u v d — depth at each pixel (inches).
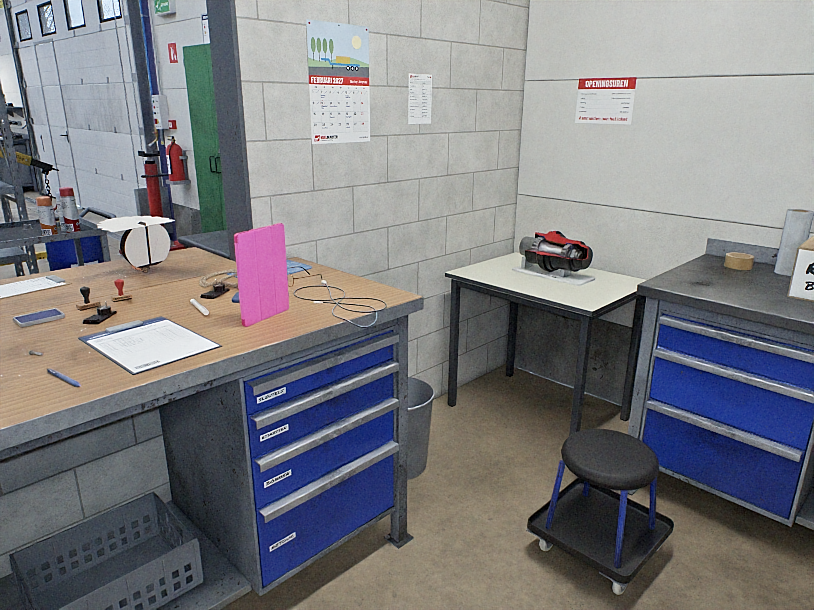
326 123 90.68
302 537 71.16
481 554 83.25
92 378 51.45
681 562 82.09
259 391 60.09
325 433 68.30
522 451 107.96
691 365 83.95
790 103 91.63
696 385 85.37
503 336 140.39
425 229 112.25
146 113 251.28
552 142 122.05
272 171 85.99
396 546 84.32
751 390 80.15
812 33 87.79
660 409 88.79
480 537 86.50
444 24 103.50
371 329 71.34
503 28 114.85
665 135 105.87
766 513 82.37
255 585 68.57
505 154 124.58
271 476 65.48
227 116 82.31
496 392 129.91
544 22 117.43
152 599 66.13
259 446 63.31
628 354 120.62
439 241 115.94
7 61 392.98
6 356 55.71
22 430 44.58
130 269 84.68
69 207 116.89
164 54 233.90
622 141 111.64
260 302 64.61
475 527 88.53
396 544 84.67
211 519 73.99
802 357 73.77
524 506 93.23
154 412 81.58
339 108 91.75
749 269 94.59
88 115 301.93
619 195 114.41
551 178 124.08
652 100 106.12
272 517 65.30
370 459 74.85
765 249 97.67
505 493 96.30
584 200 119.86
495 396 128.13
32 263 157.92
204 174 194.28
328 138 91.58
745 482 83.48
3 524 71.06
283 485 67.05
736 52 95.24
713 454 85.85
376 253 104.59
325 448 70.45
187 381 53.42
